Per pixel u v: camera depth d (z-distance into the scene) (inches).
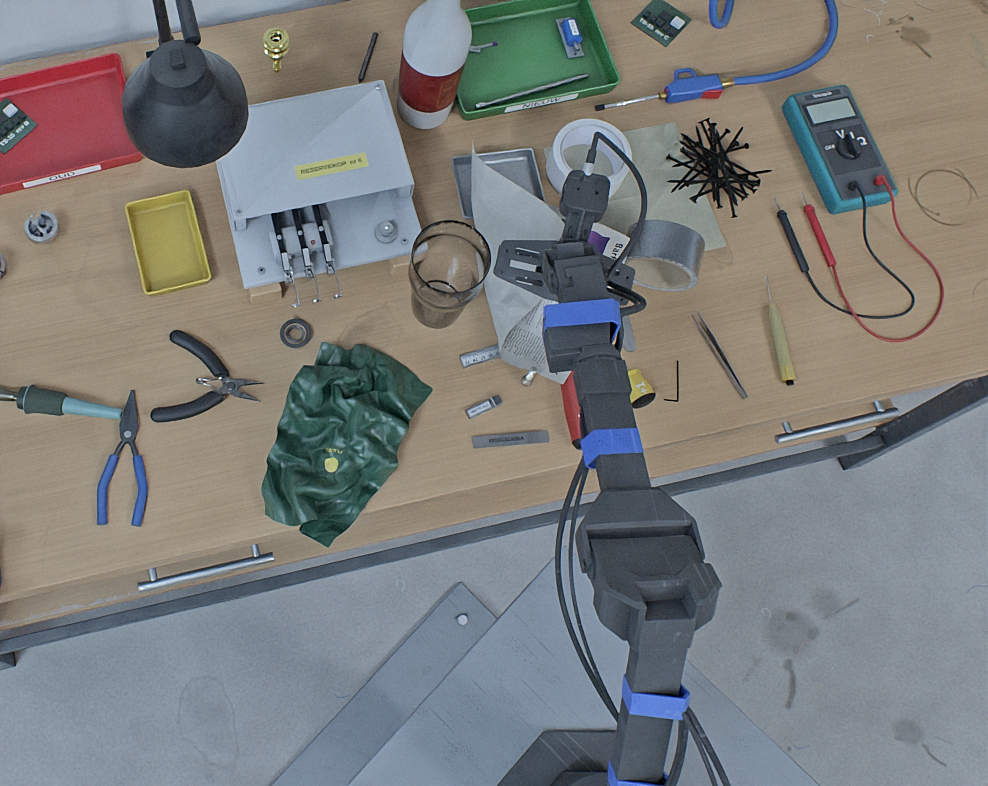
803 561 84.55
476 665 48.33
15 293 54.14
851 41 60.35
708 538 85.14
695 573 35.84
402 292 54.38
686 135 56.47
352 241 53.58
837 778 78.72
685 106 58.65
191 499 50.35
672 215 56.10
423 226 55.77
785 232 55.58
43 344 53.14
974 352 53.48
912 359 53.31
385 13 60.74
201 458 51.08
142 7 58.80
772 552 84.79
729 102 58.77
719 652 81.93
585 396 40.88
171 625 82.26
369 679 80.53
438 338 53.47
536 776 46.32
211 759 78.76
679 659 35.95
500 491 78.43
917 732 79.95
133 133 41.47
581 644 48.72
